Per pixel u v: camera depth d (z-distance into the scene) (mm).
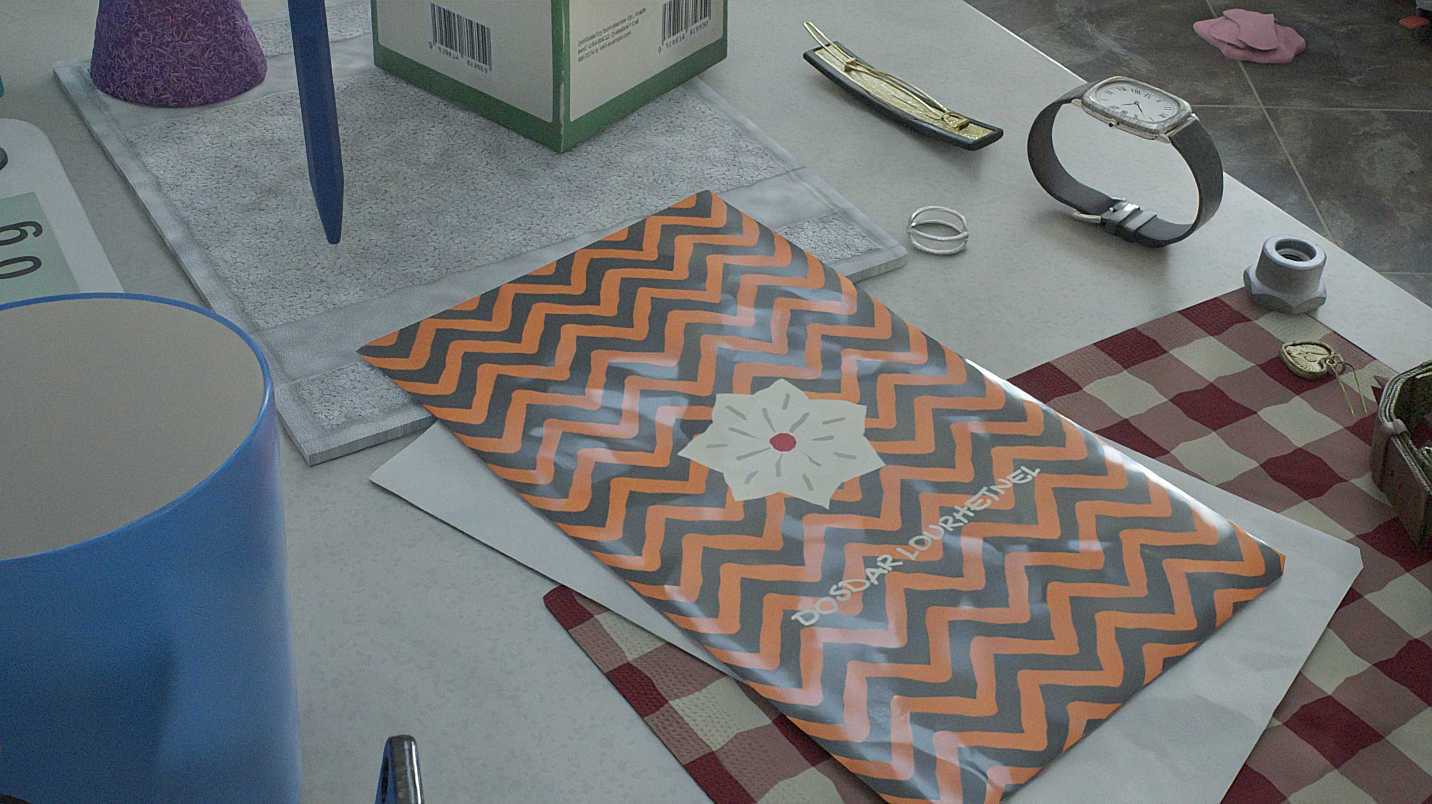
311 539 469
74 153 613
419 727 421
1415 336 560
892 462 497
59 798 335
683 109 644
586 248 570
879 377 528
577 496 482
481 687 432
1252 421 522
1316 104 2544
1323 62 2644
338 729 420
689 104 647
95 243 540
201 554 319
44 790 333
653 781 411
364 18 689
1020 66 688
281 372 517
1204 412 524
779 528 475
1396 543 482
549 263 563
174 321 367
